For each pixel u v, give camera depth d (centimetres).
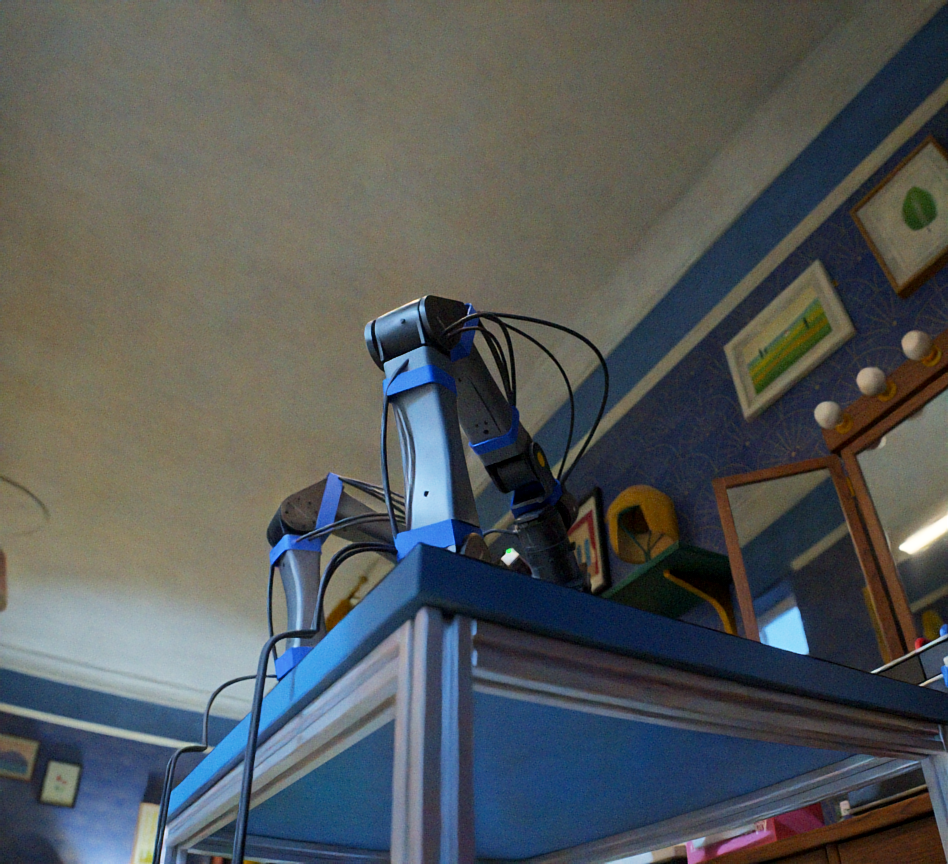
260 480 358.1
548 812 88.5
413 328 75.4
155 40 186.5
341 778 71.3
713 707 51.7
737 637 56.4
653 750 68.6
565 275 272.8
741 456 203.8
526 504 96.3
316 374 303.6
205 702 581.4
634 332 275.2
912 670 91.8
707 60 208.1
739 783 83.6
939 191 163.5
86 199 225.1
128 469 343.3
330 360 298.0
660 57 207.0
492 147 228.4
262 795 64.3
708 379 227.3
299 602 98.5
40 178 215.7
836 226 196.2
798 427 187.9
